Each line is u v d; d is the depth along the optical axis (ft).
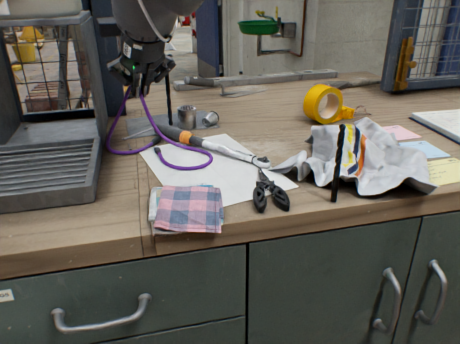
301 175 2.250
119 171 2.435
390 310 2.463
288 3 8.727
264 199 2.014
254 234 1.956
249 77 4.451
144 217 1.951
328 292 2.266
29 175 2.236
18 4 2.278
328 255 2.140
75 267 1.805
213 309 2.121
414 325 2.586
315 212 1.983
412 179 2.056
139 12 1.834
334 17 7.526
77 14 2.642
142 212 1.994
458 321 2.679
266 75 4.532
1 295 1.786
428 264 2.350
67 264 1.789
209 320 2.149
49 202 2.024
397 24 3.534
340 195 2.119
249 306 2.172
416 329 2.610
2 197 1.957
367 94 3.977
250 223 1.921
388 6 7.673
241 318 2.198
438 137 2.869
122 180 2.323
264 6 10.315
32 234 1.833
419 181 2.036
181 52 25.168
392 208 2.089
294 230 2.003
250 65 12.206
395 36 3.580
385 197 2.091
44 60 23.302
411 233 2.211
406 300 2.456
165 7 1.773
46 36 32.275
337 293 2.287
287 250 2.059
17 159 2.436
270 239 2.012
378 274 2.296
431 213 2.170
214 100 3.867
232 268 2.027
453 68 8.049
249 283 2.099
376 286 2.337
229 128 3.119
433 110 3.459
